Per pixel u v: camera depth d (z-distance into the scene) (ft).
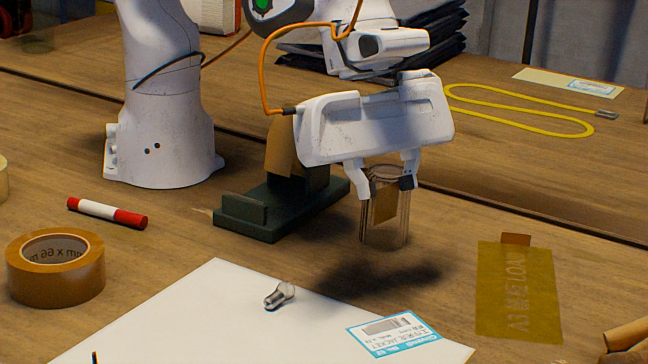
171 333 3.354
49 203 4.276
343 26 3.338
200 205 4.342
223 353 3.258
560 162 5.076
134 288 3.628
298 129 3.329
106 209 4.127
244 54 6.653
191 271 3.774
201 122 4.540
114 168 4.612
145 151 4.436
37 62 6.236
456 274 3.868
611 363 2.949
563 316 3.605
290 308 3.554
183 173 4.494
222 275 3.756
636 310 3.674
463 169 4.910
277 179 4.435
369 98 3.372
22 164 4.667
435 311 3.591
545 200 4.599
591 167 5.034
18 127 5.128
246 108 5.604
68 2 16.767
